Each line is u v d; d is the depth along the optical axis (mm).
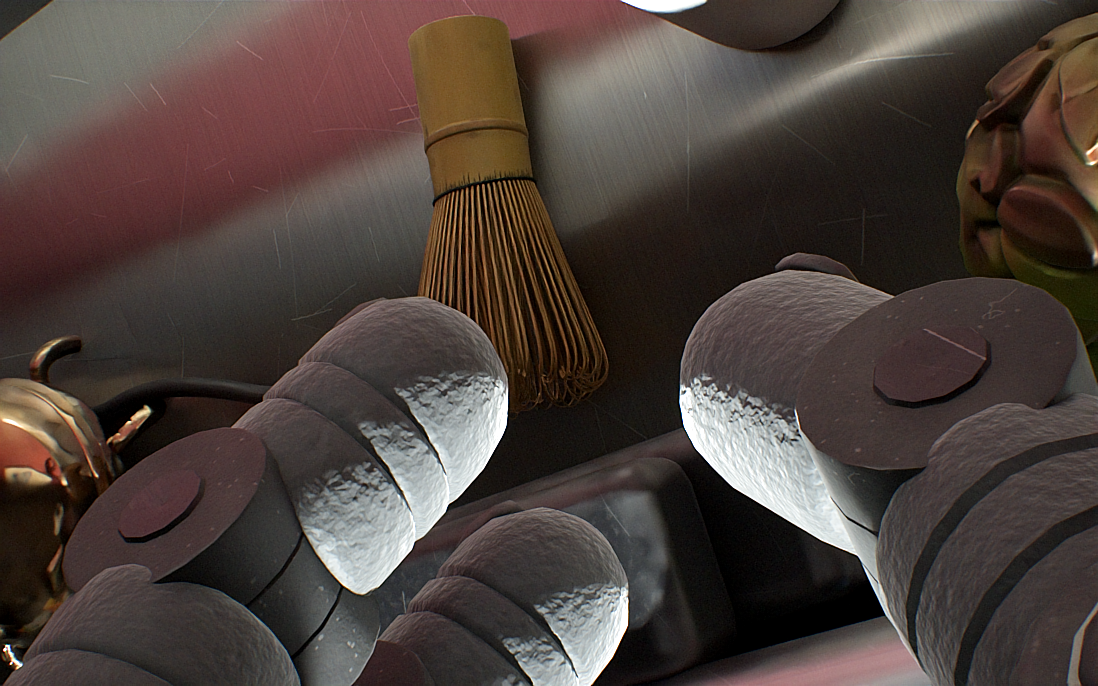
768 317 147
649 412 427
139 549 136
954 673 114
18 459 493
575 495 309
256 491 135
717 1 355
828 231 397
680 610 301
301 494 140
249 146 495
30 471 492
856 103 391
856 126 392
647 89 421
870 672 269
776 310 147
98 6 526
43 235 547
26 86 547
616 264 429
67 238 540
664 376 424
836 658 276
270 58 489
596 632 165
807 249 400
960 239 334
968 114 377
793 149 401
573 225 436
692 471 327
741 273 410
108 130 527
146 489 143
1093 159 297
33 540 490
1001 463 116
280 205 490
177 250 514
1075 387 123
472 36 421
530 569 164
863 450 126
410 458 146
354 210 475
